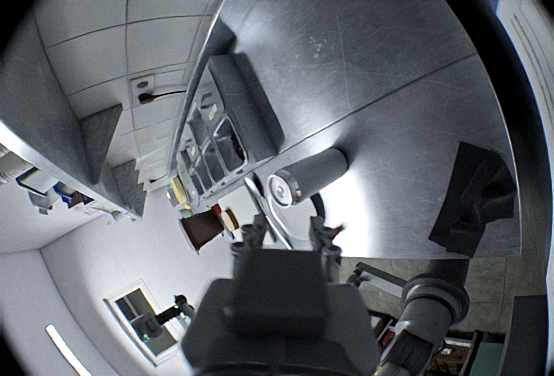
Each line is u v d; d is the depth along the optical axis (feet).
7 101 0.261
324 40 1.061
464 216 0.832
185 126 2.818
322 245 0.542
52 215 2.951
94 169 1.594
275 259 0.258
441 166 0.890
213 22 1.288
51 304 3.411
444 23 0.566
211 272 7.954
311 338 0.188
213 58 1.639
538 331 0.197
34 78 0.479
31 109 0.479
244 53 1.623
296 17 1.102
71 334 3.595
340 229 1.650
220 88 1.702
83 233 5.357
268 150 1.814
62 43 0.642
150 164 4.336
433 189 0.967
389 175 1.151
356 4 0.807
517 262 2.346
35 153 0.530
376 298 5.895
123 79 1.473
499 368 0.249
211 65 1.666
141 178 4.932
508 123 0.964
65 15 0.482
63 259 4.660
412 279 1.275
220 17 1.260
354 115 1.164
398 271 4.882
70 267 4.780
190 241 3.621
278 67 1.425
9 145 0.342
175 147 3.799
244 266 0.241
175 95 2.329
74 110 1.320
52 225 3.406
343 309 0.255
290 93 1.457
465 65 0.598
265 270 0.235
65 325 3.563
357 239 1.549
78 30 0.665
